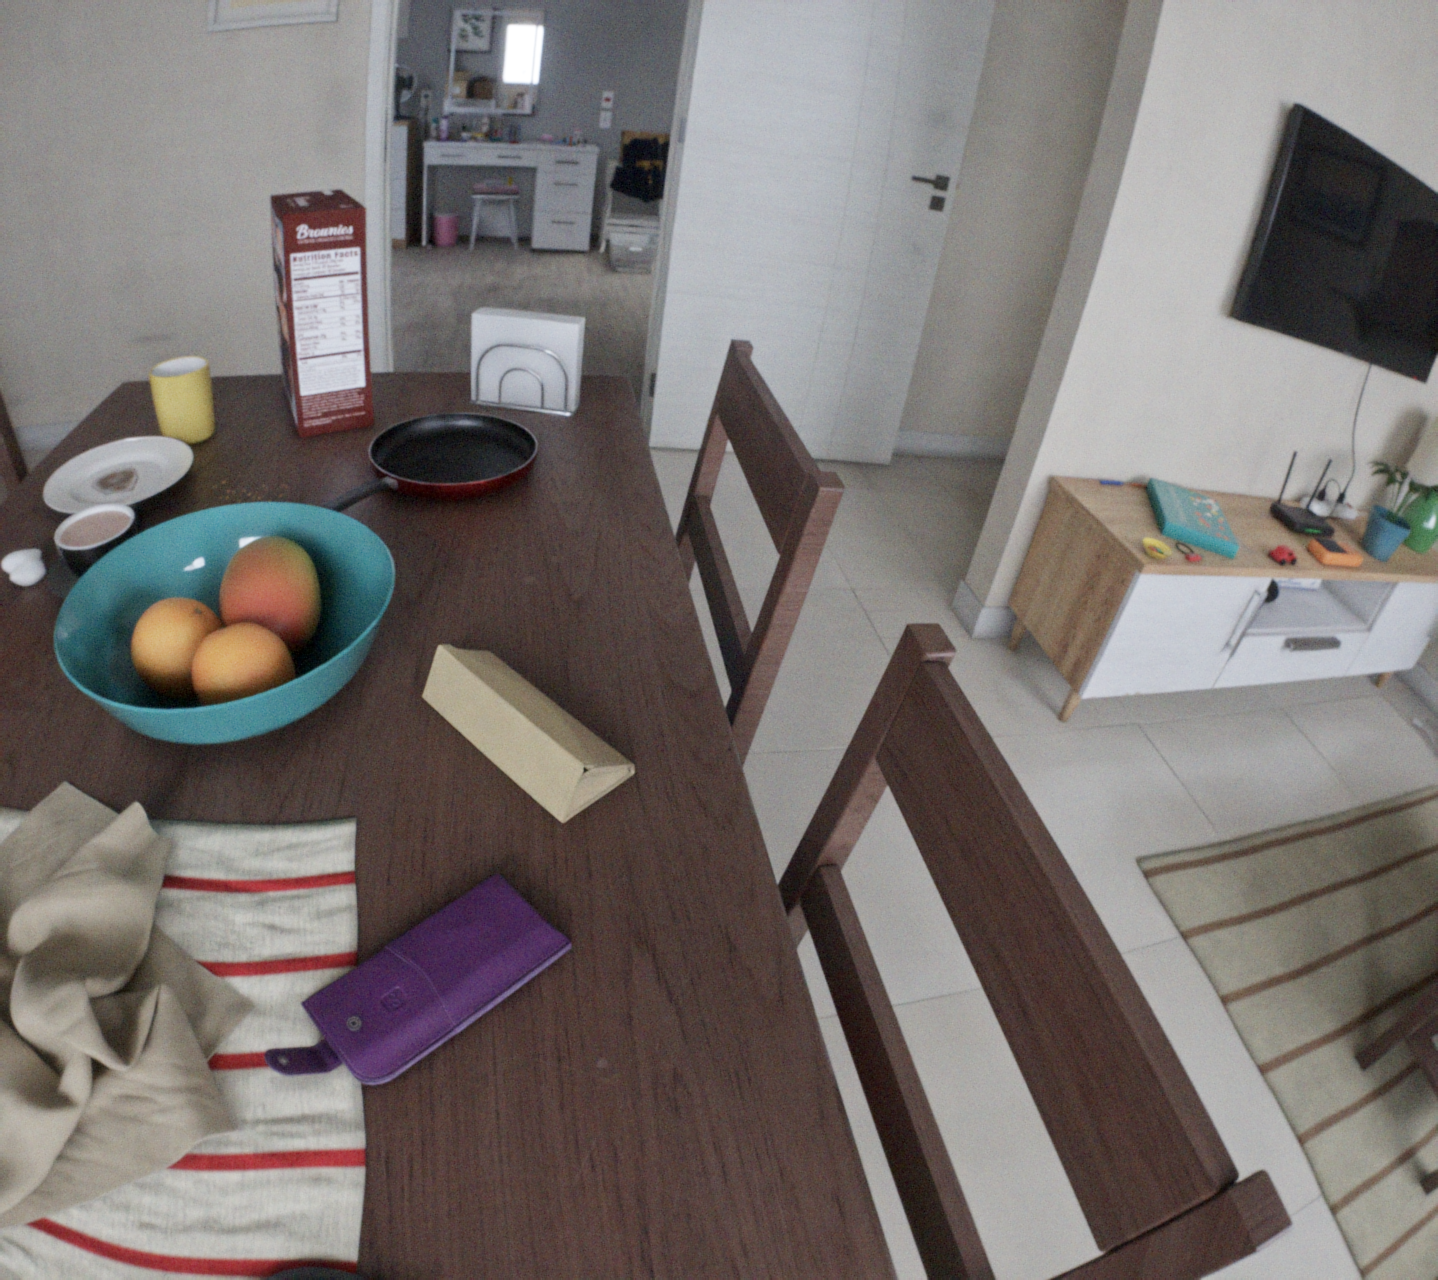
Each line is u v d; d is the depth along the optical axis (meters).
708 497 1.096
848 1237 0.332
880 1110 0.489
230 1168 0.302
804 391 2.776
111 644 0.535
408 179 4.922
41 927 0.361
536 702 0.576
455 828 0.511
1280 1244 0.864
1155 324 1.684
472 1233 0.309
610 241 5.139
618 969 0.447
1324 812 1.733
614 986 0.437
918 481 2.933
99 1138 0.282
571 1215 0.326
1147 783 1.757
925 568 2.414
